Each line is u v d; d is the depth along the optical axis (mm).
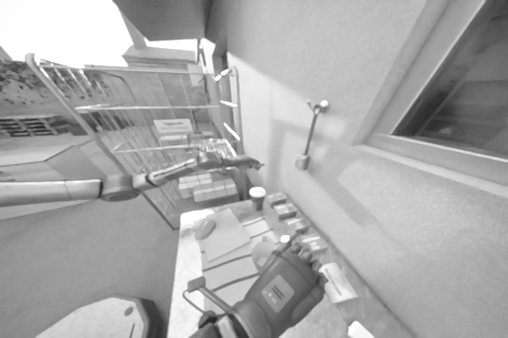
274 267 243
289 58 519
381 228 353
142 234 1373
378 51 275
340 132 396
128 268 1104
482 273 221
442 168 262
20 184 368
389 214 328
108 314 722
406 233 305
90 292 969
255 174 1375
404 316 352
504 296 207
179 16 1561
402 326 355
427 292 295
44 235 1357
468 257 231
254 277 448
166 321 847
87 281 1026
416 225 285
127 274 1067
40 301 925
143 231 1403
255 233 591
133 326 684
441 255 261
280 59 571
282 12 496
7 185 354
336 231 506
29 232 1385
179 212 1450
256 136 1076
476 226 216
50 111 5011
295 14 444
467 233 226
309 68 444
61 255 1190
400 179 292
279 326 186
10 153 1529
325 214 540
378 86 289
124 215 1587
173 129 736
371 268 407
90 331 670
